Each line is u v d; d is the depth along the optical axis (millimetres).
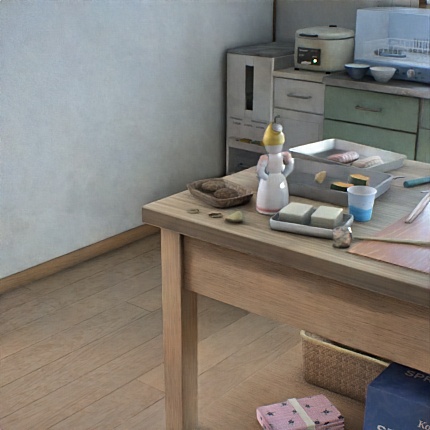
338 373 2133
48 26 3197
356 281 1464
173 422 1968
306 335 2222
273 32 4450
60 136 3382
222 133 4289
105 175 3651
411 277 1410
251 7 4247
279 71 3936
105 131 3589
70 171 3473
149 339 2938
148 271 3545
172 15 3770
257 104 4078
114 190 3720
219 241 1660
